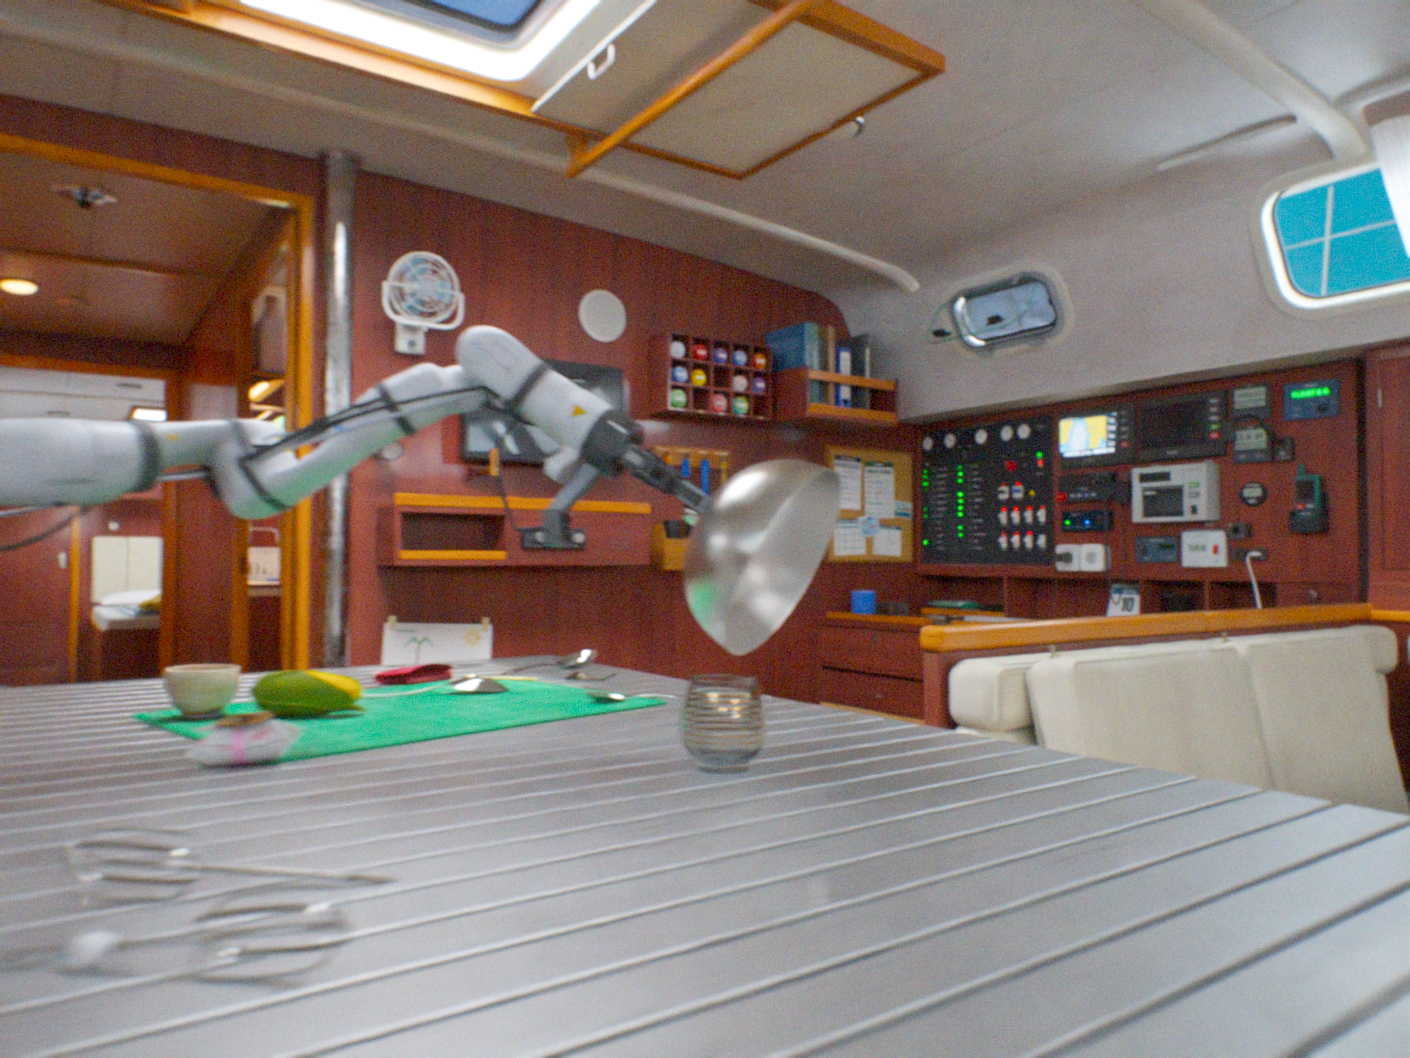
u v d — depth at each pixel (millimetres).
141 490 1070
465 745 1116
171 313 4033
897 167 2420
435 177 2581
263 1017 454
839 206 2678
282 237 2607
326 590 2385
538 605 2793
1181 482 2752
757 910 594
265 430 1167
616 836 751
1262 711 1621
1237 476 2696
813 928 565
